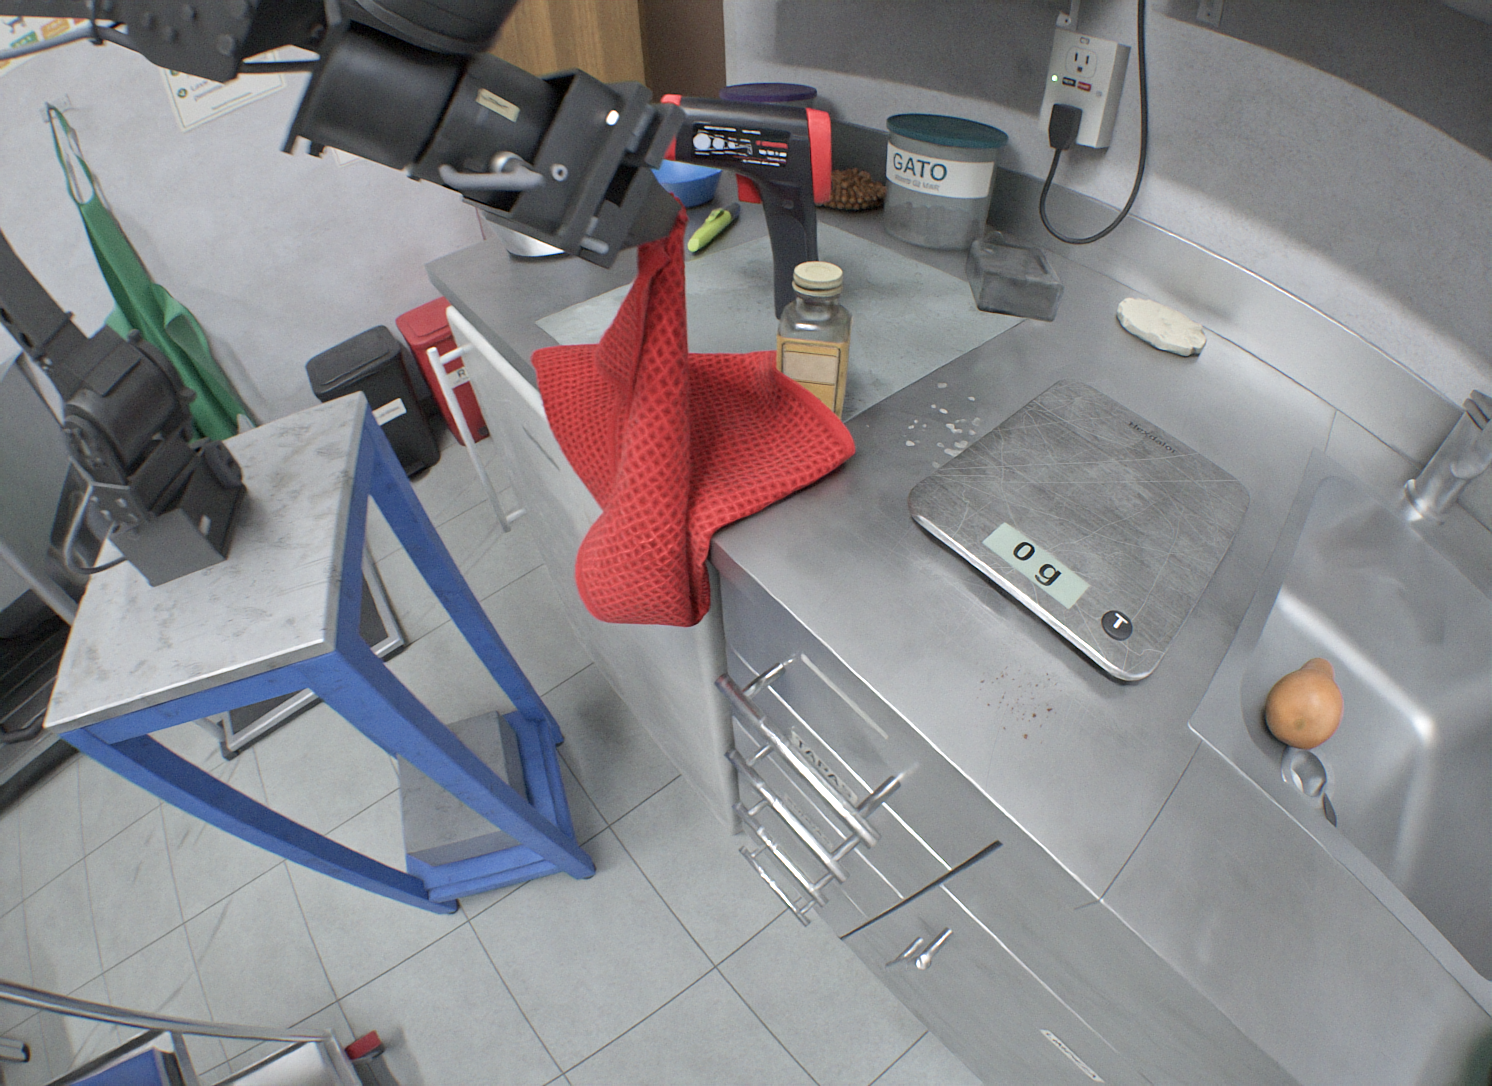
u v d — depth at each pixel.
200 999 0.764
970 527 0.327
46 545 0.853
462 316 0.668
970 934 0.394
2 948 0.673
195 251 1.137
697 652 0.515
